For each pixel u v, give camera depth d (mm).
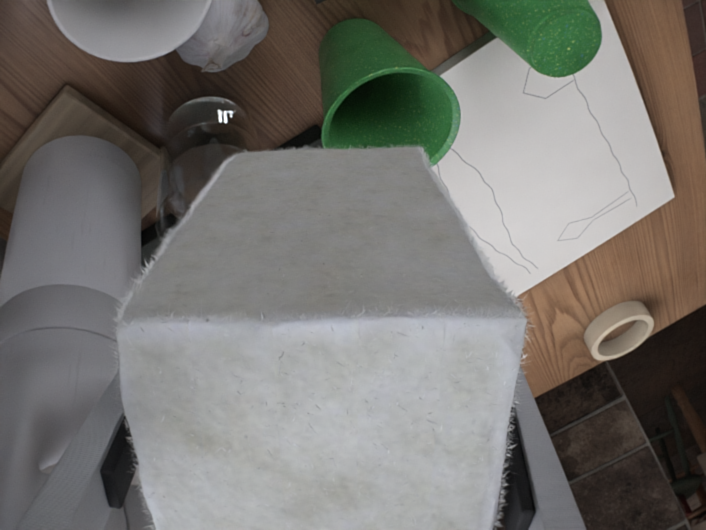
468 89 477
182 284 86
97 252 361
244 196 128
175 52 413
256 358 76
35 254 347
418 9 431
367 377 78
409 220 112
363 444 81
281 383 78
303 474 83
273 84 451
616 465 1220
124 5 324
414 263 92
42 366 291
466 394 79
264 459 82
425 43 453
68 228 363
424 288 83
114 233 383
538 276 674
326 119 358
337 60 384
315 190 131
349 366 77
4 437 259
